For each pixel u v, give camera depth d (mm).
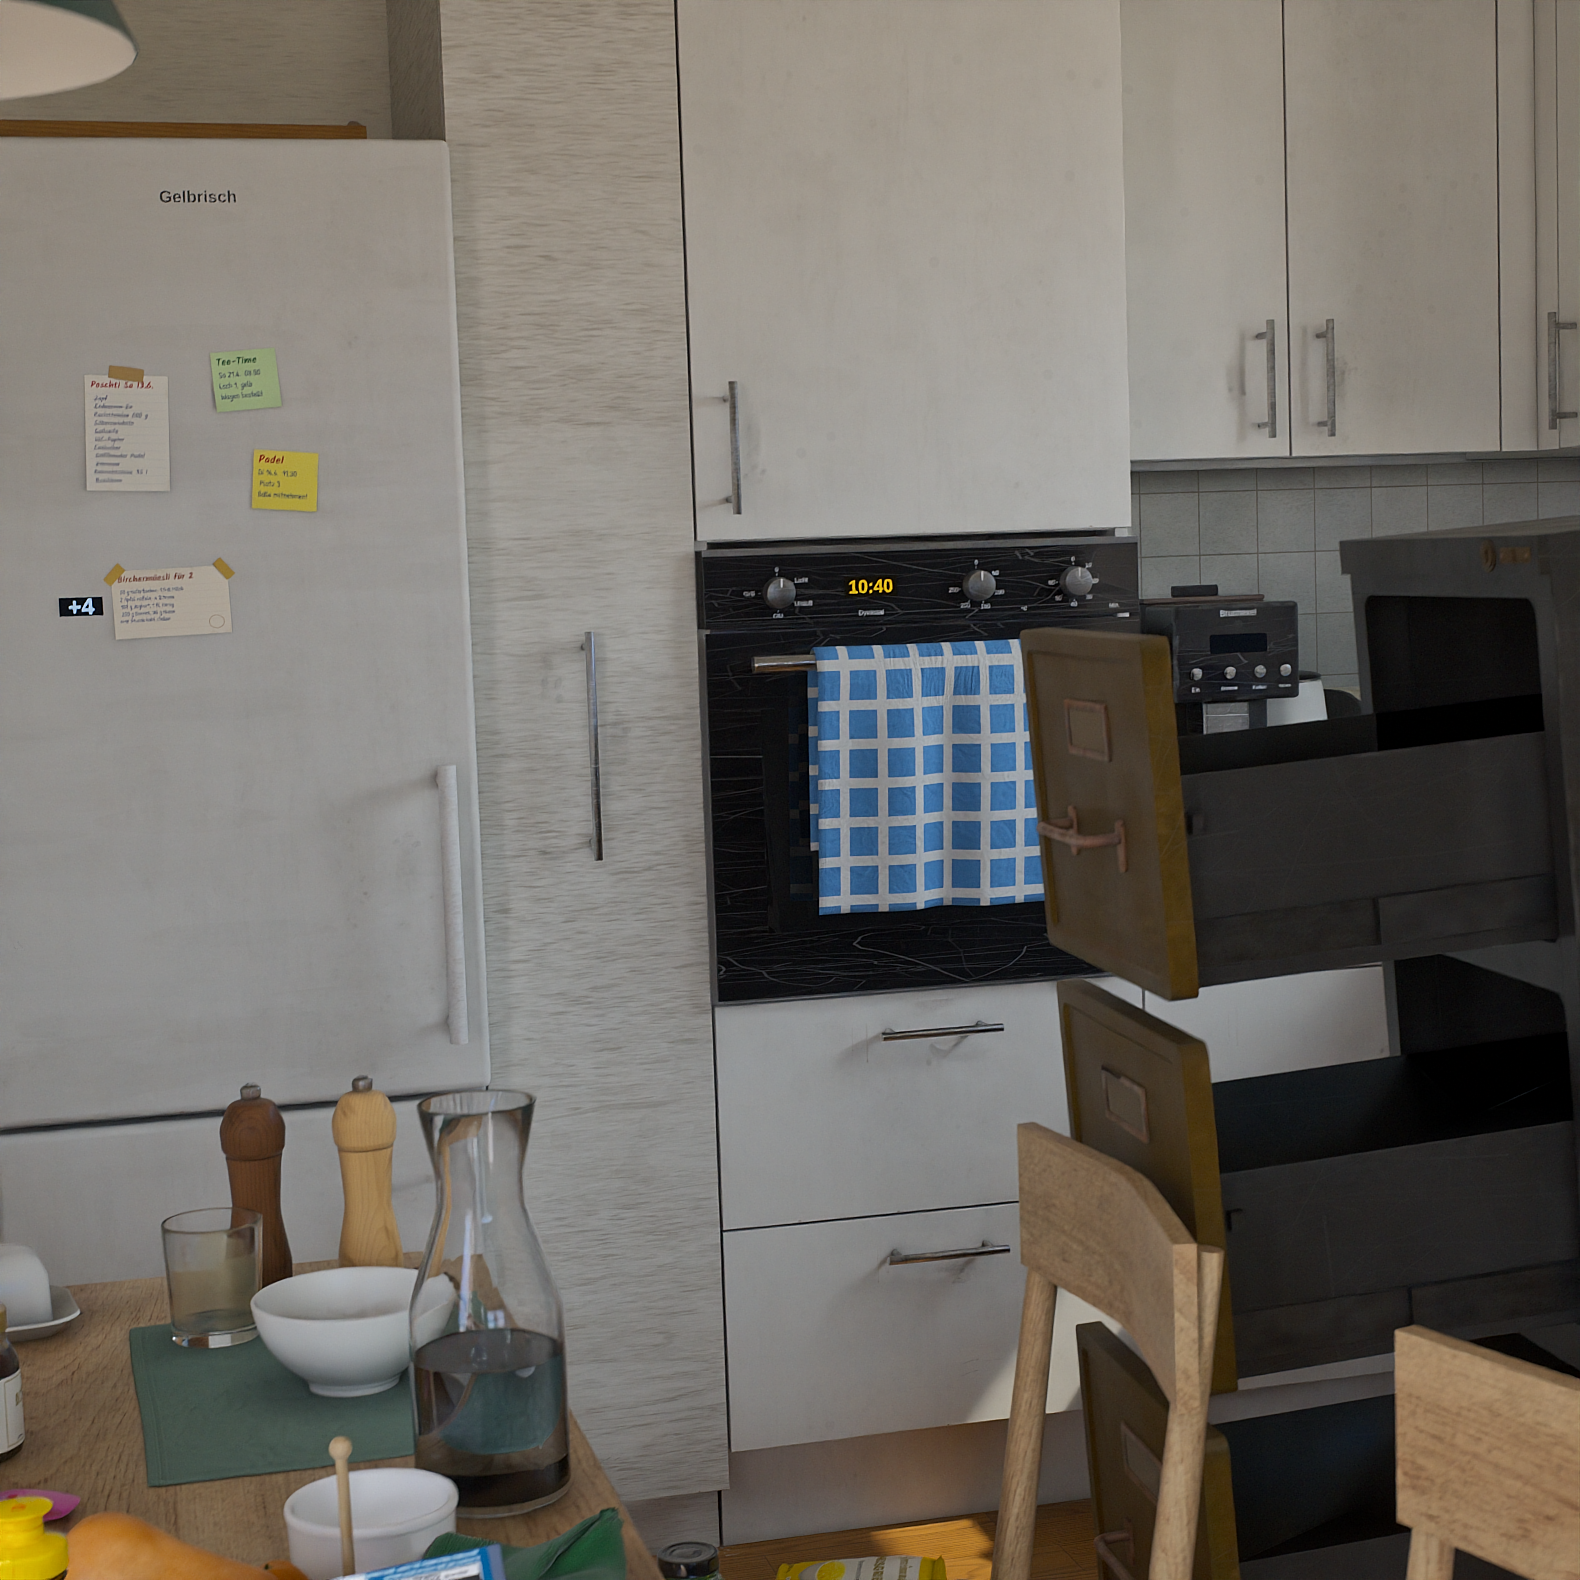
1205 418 3762
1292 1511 2325
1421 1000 2354
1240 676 3618
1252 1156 2290
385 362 3149
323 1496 1546
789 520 3382
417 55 3447
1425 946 1991
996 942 3476
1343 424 3818
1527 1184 2023
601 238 3293
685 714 3368
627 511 3328
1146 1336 1929
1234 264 3755
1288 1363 1999
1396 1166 2002
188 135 3258
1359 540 2260
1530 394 3890
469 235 3251
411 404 3160
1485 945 2001
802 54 3339
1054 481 3470
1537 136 3852
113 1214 3146
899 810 3339
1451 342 3851
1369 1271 2005
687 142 3311
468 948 3229
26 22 1522
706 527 3356
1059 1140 2128
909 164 3386
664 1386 3431
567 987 3356
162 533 3098
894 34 3368
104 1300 2116
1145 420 3740
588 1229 3388
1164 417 3747
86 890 3108
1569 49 3756
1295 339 3788
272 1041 3178
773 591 3339
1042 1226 2159
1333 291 3797
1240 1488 2314
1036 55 3418
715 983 3426
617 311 3305
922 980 3454
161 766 3119
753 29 3321
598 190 3287
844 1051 3457
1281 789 1960
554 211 3275
